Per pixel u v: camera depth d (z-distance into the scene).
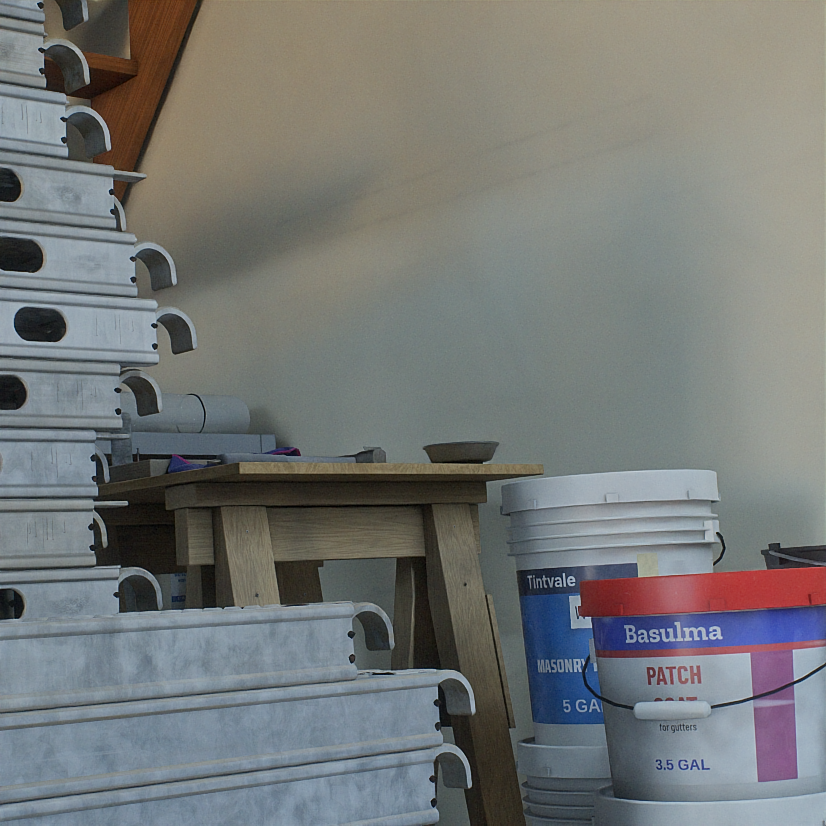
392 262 3.618
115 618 1.470
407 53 3.598
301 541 2.917
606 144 3.172
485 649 3.059
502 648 3.343
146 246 1.916
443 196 3.503
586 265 3.202
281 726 1.566
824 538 2.794
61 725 1.428
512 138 3.357
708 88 2.996
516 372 3.333
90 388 1.817
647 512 2.465
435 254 3.517
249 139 4.012
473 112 3.443
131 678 1.475
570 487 2.470
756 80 2.919
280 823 1.555
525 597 2.551
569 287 3.233
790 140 2.863
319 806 1.584
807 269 2.831
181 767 1.492
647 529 2.460
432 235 3.526
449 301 3.482
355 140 3.720
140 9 4.271
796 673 2.028
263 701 1.554
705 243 2.993
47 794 1.409
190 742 1.504
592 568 2.462
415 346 3.556
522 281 3.327
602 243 3.173
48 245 1.806
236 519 2.804
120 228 1.973
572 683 2.473
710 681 2.011
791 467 2.846
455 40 3.488
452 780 1.749
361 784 1.617
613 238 3.153
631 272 3.119
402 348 3.587
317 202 3.814
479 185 3.424
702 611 2.004
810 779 2.030
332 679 1.606
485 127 3.415
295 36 3.889
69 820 1.423
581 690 2.465
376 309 3.653
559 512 2.487
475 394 3.418
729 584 2.004
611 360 3.150
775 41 2.891
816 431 2.810
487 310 3.398
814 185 2.825
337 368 3.747
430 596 3.073
